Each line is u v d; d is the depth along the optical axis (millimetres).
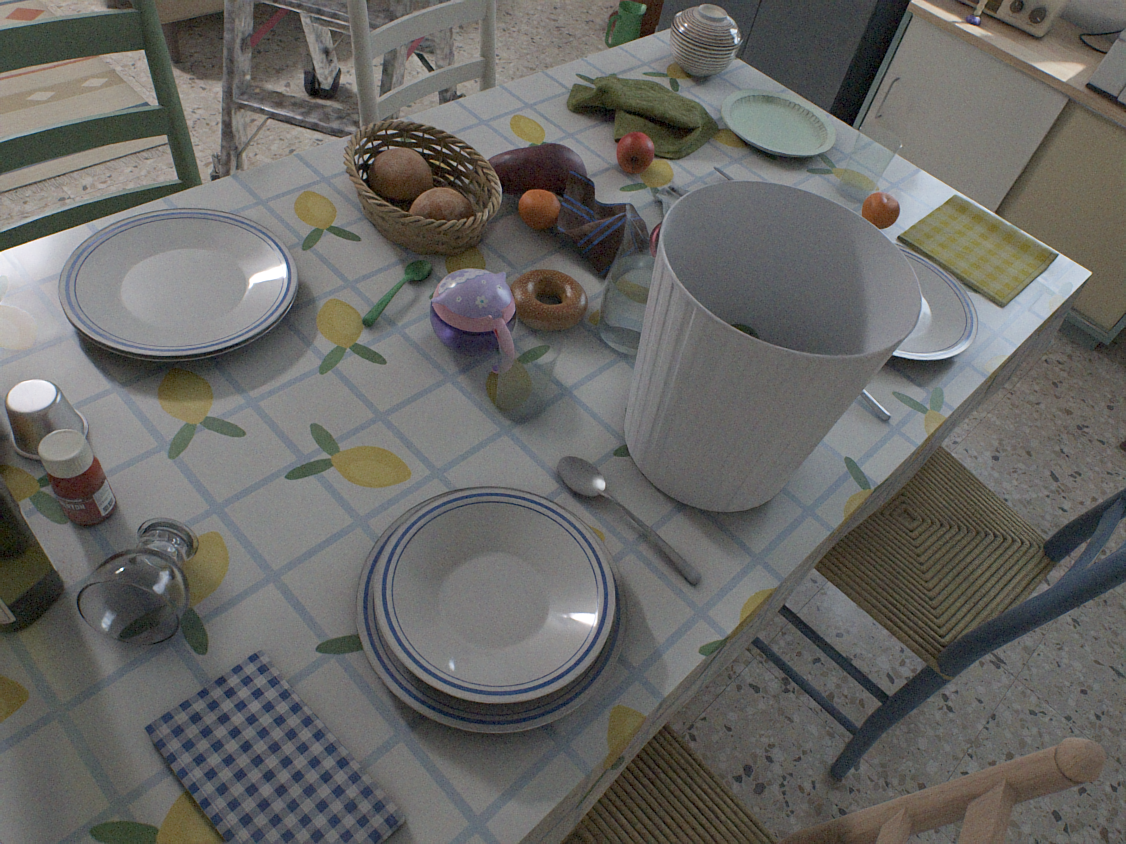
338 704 744
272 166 1204
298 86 2693
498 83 2906
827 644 1410
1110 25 2394
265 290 1018
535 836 732
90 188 2230
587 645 770
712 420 816
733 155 1428
